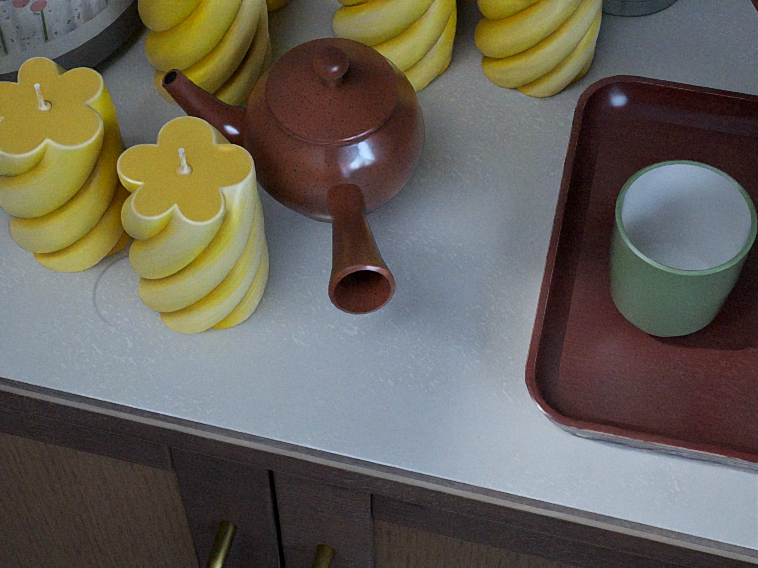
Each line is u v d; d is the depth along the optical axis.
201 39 0.862
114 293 0.856
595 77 0.936
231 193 0.771
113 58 0.944
